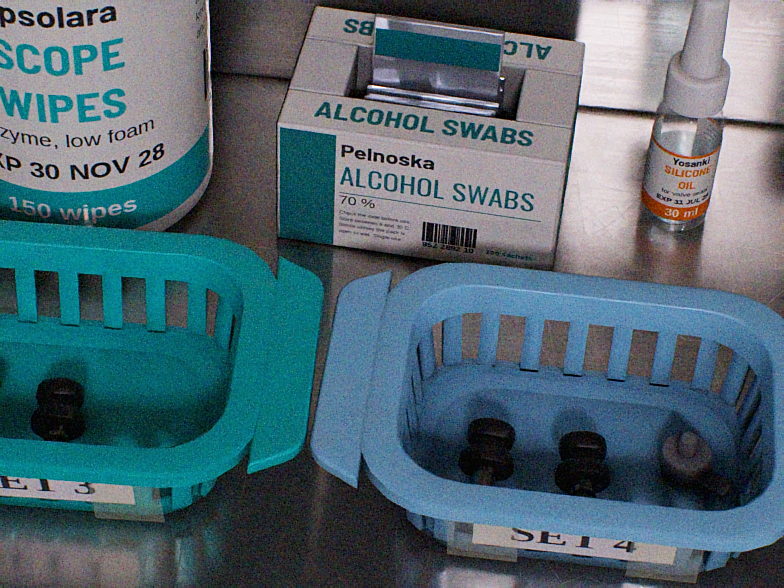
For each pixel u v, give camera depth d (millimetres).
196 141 779
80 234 727
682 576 685
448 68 767
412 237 782
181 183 782
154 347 744
